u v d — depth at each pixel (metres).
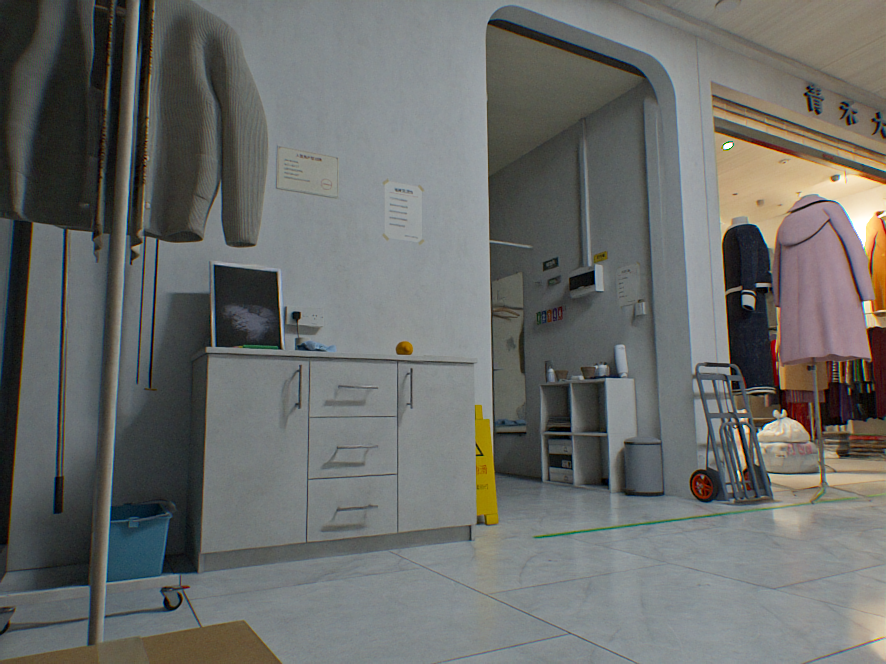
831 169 7.197
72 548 2.369
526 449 5.706
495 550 2.549
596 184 5.076
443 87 3.429
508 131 5.490
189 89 1.408
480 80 3.557
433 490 2.663
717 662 1.383
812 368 4.026
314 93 3.060
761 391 4.236
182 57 1.405
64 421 2.293
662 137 4.442
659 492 4.186
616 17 4.161
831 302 3.782
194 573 2.216
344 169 3.089
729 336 4.466
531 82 4.684
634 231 4.682
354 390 2.546
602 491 4.434
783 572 2.157
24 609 1.814
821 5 4.295
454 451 2.733
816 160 5.381
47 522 2.341
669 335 4.292
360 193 3.115
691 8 4.315
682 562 2.315
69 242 2.363
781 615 1.700
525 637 1.549
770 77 4.932
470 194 3.432
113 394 0.896
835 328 3.747
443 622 1.667
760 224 9.125
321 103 3.072
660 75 4.390
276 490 2.353
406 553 2.508
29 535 2.310
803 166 7.102
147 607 1.822
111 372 0.897
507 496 4.239
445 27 3.483
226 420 2.297
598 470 4.821
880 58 4.945
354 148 3.129
